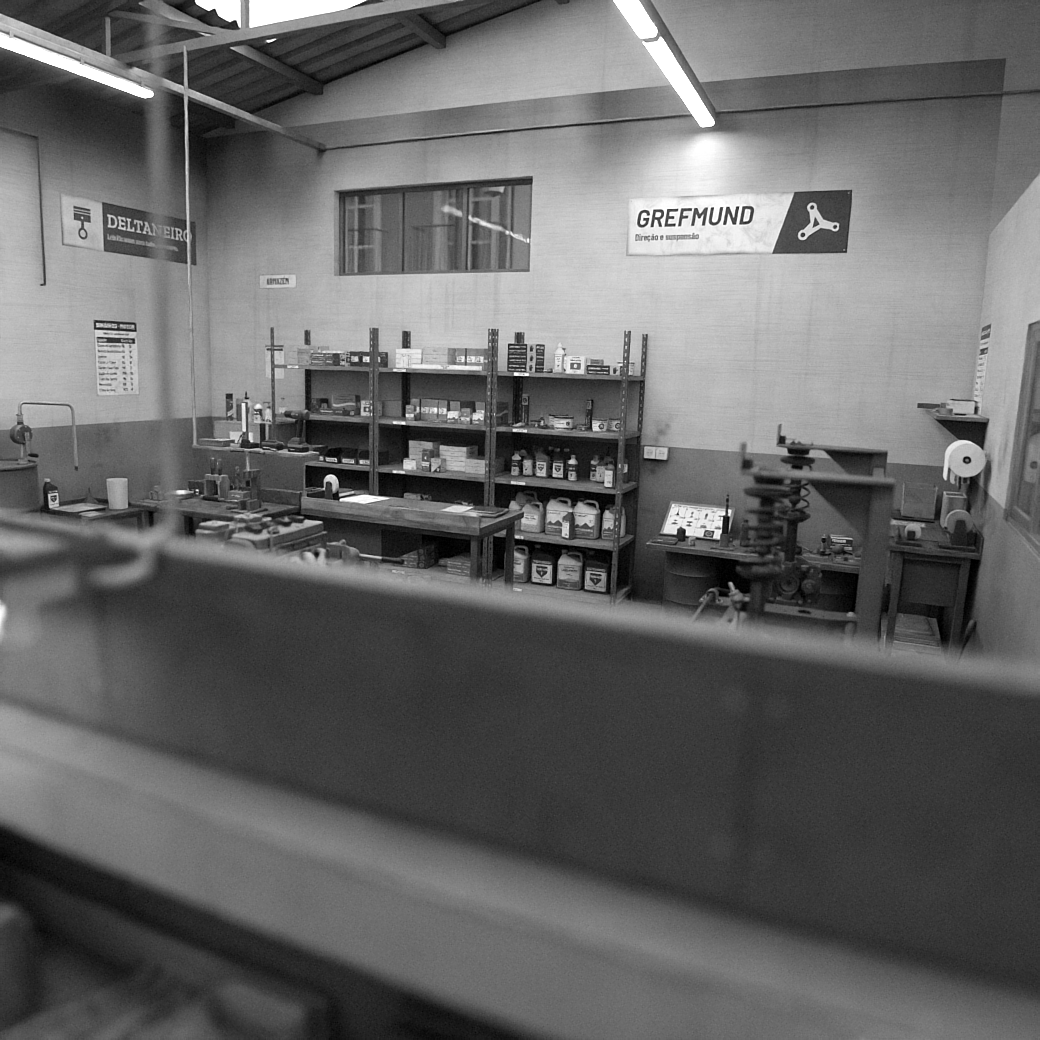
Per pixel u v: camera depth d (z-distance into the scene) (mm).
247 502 4420
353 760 933
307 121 6657
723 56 5309
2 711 1155
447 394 6528
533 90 5859
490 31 5916
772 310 5444
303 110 6657
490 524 4346
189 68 5960
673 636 755
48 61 4363
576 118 5767
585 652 794
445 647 858
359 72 6397
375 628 891
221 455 4928
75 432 5696
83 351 6213
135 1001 1070
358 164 6528
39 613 1124
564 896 796
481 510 4554
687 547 5231
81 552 955
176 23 4602
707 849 775
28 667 1154
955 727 668
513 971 767
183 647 1016
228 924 1067
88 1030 1019
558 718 817
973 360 5007
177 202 6894
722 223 5480
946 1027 634
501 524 4480
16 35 4122
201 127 7044
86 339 6226
